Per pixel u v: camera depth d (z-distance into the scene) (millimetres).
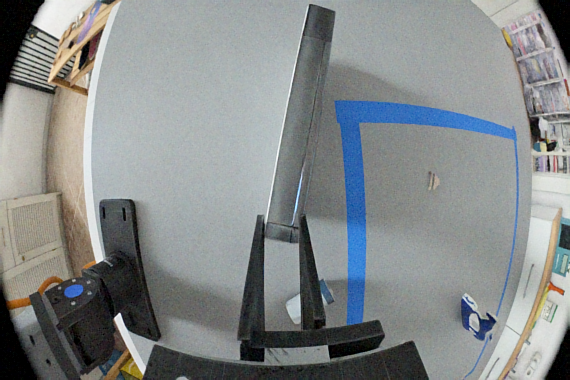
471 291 239
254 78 192
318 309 68
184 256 201
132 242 185
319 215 207
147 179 192
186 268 202
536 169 717
